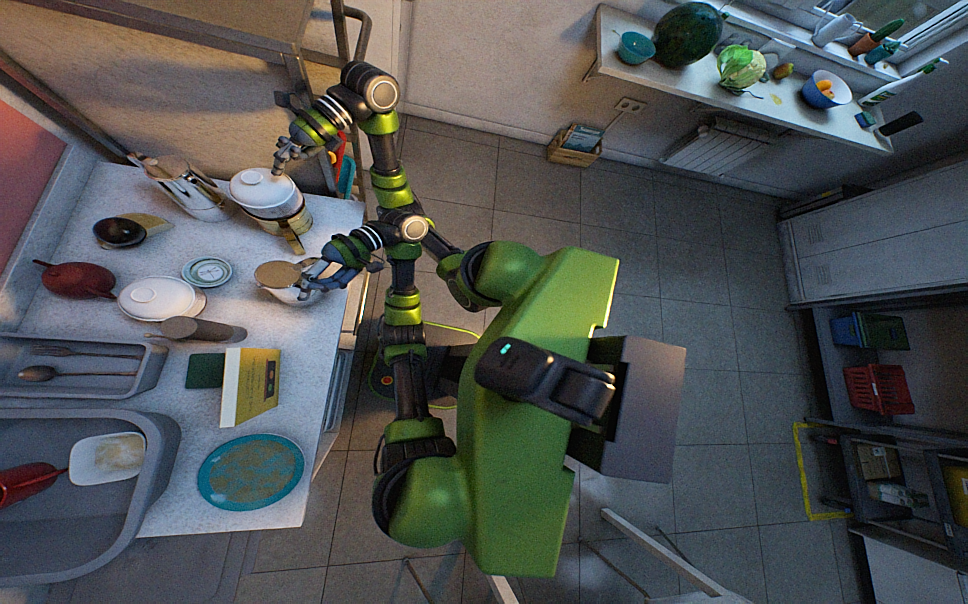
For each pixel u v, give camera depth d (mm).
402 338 748
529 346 299
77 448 598
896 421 2233
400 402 626
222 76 534
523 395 283
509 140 2202
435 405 1432
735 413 2140
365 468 1532
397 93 556
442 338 1510
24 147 624
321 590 1384
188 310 670
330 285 595
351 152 1129
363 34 655
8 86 591
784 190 2683
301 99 545
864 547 2090
